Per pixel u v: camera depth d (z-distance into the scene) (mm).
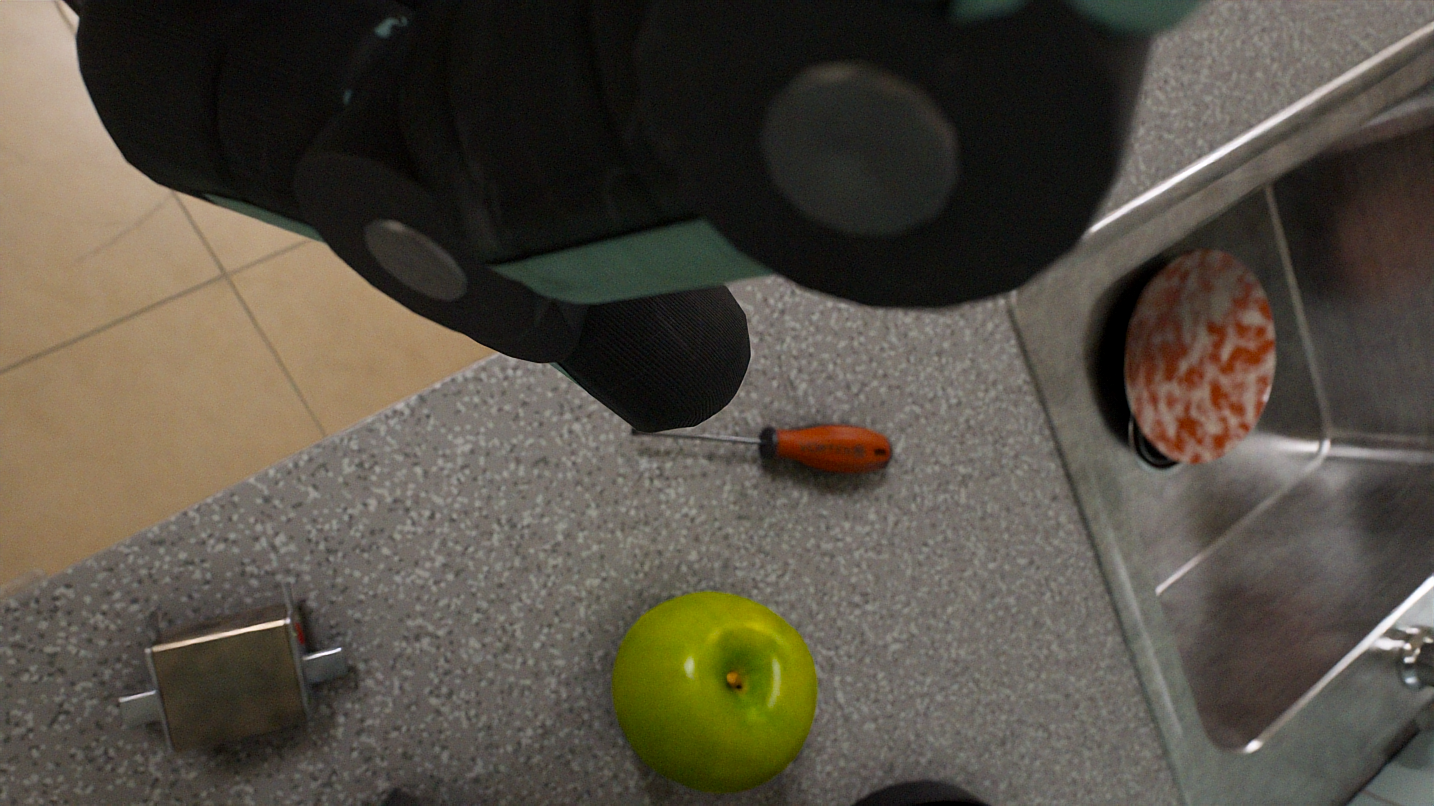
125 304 1071
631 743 364
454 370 1234
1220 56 534
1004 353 490
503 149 50
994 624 507
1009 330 490
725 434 426
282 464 349
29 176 1021
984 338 483
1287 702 634
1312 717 635
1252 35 543
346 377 1179
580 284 61
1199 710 660
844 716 471
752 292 424
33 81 1013
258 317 1130
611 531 408
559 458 394
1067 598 528
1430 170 696
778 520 443
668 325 103
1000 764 520
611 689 416
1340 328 818
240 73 62
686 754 338
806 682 356
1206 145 537
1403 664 665
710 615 355
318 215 66
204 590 343
